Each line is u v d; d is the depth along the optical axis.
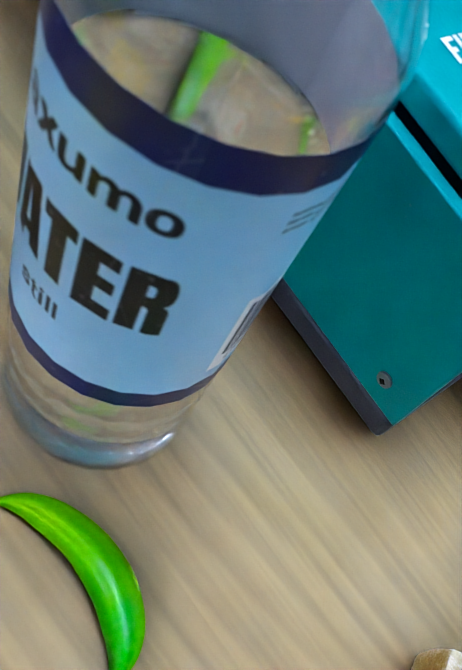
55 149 0.127
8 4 0.299
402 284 0.237
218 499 0.262
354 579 0.273
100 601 0.225
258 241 0.137
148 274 0.142
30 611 0.224
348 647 0.263
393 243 0.231
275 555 0.264
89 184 0.127
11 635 0.219
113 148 0.117
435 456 0.309
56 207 0.138
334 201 0.240
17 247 0.167
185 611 0.243
